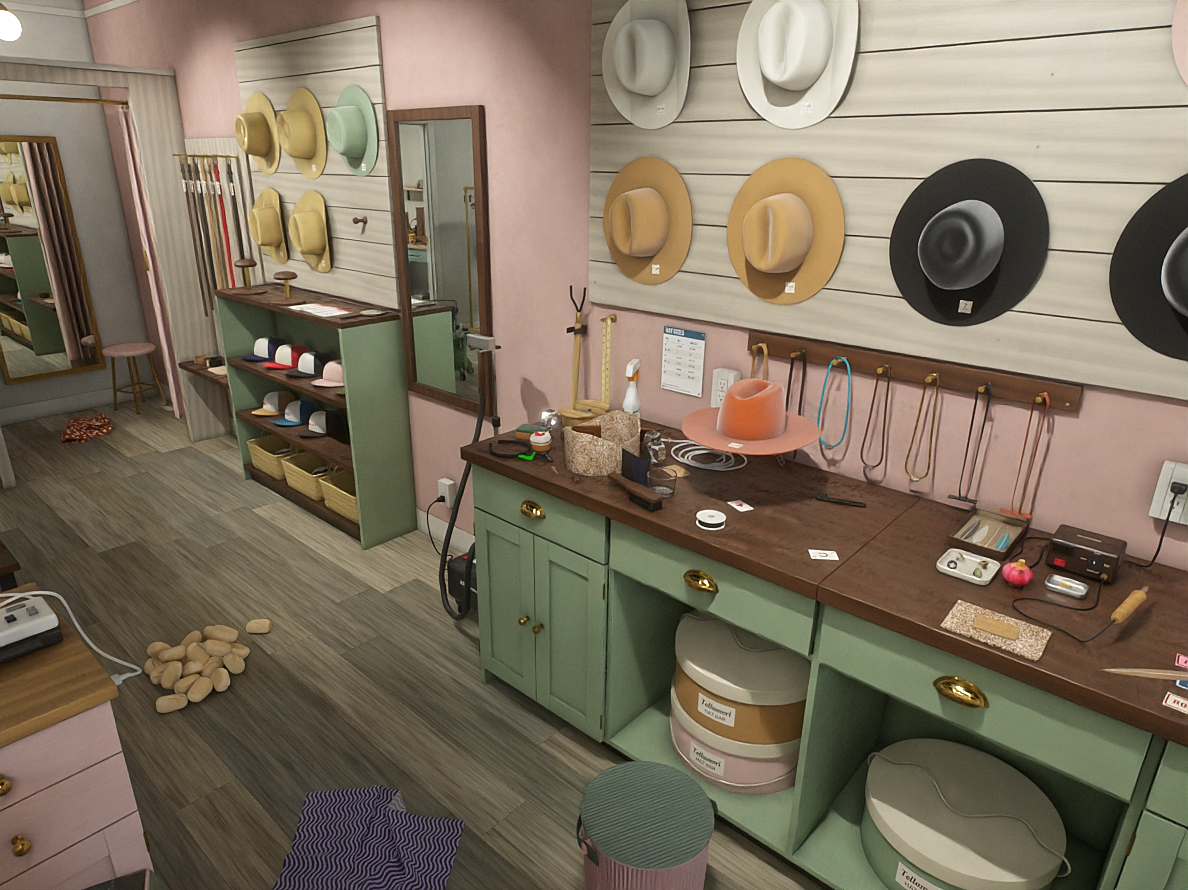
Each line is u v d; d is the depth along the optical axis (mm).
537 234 2768
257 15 3652
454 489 3531
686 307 2384
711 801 1822
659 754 2258
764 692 1984
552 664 2394
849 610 1584
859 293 2004
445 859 2037
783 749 2064
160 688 2685
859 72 1864
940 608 1535
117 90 5016
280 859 2034
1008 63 1654
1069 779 1961
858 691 2015
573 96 2499
